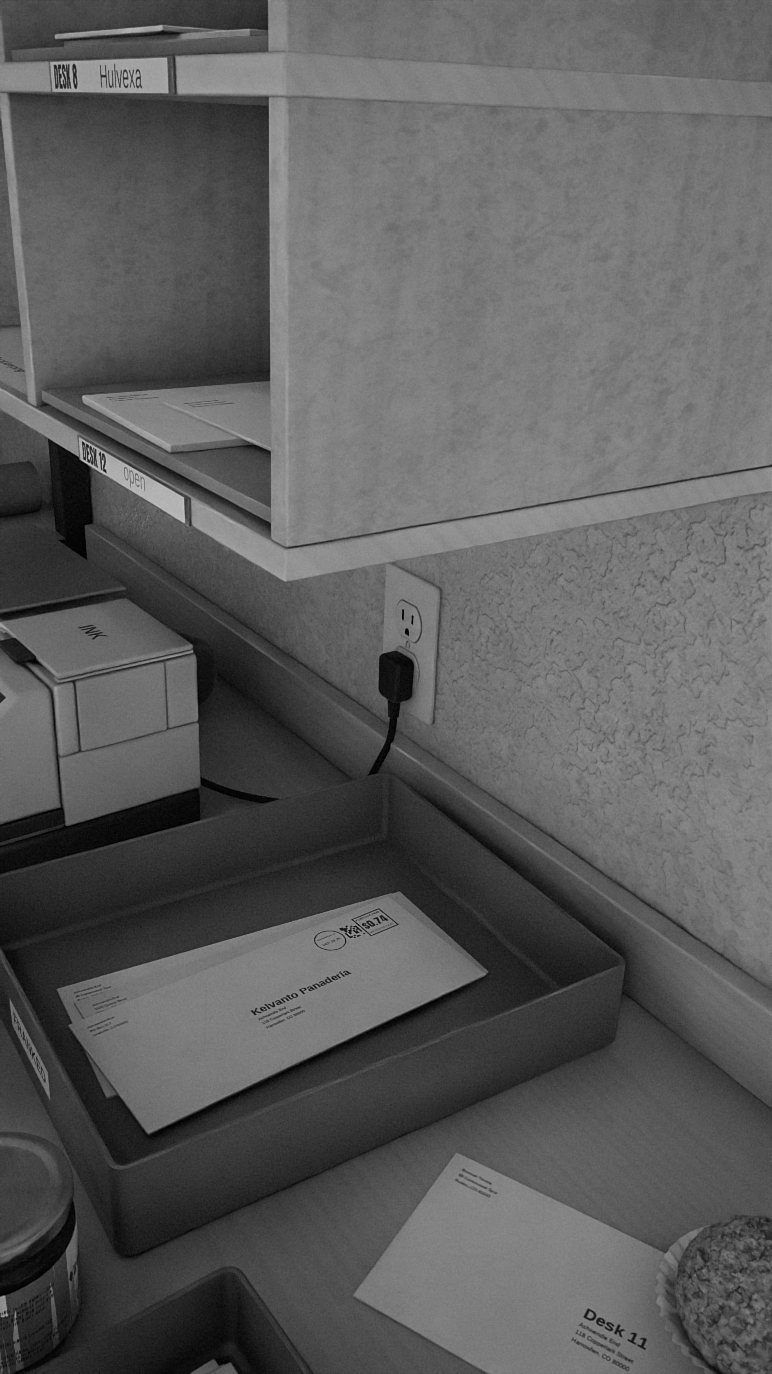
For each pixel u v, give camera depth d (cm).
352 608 101.4
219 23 58.6
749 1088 71.1
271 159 37.3
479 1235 61.3
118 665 85.8
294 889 87.8
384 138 38.2
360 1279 59.0
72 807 87.6
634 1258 60.4
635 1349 56.0
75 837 88.7
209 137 60.3
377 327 40.5
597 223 44.0
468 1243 60.9
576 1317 57.3
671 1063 73.3
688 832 73.7
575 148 42.3
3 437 171.9
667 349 48.2
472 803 89.0
